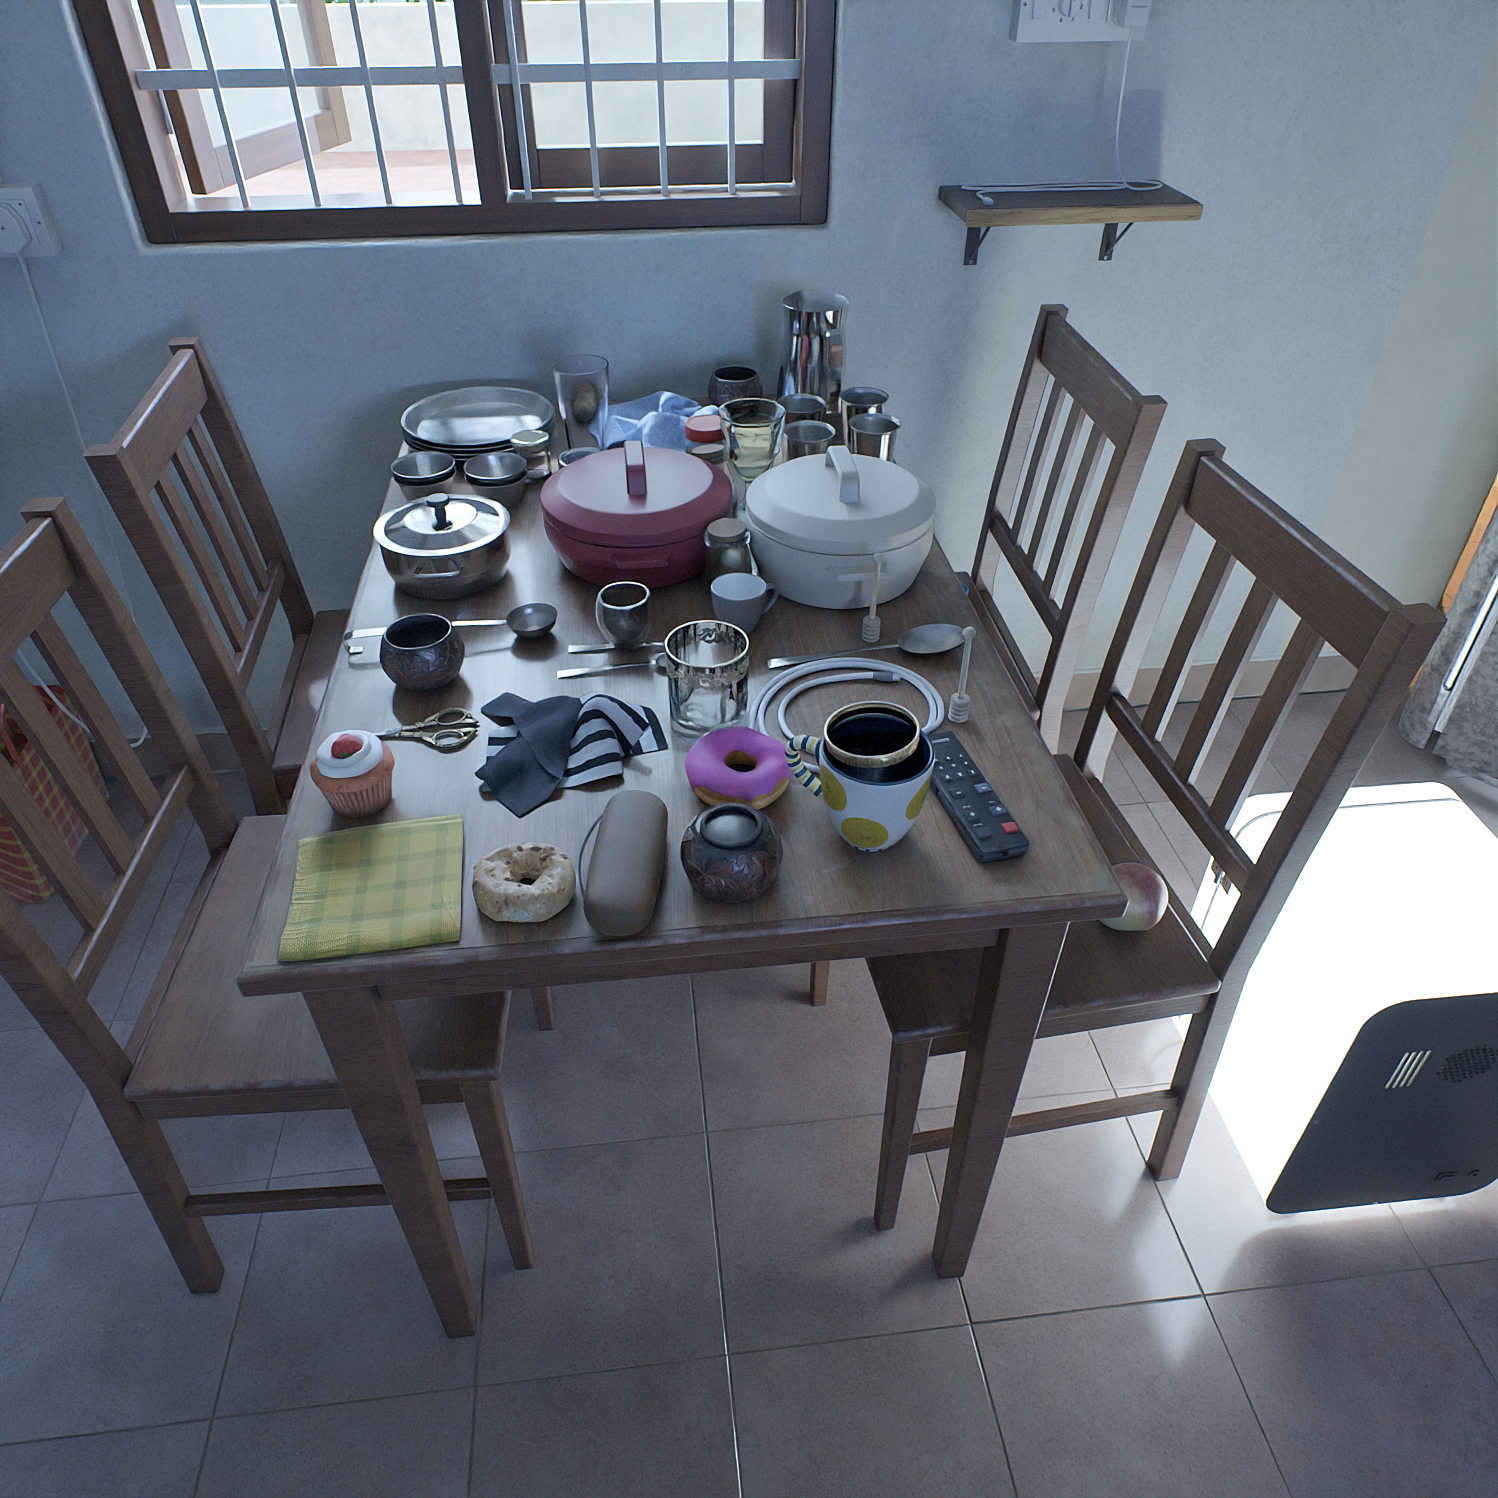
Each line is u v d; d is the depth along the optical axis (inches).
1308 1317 55.17
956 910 37.09
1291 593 45.10
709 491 53.19
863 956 40.70
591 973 39.51
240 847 56.35
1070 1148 62.48
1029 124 66.71
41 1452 50.46
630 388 73.77
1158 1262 57.35
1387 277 75.19
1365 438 82.64
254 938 36.12
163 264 65.86
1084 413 62.51
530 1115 64.14
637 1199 60.08
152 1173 49.29
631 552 51.41
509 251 67.66
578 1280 56.62
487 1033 47.33
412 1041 47.01
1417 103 68.57
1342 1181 57.02
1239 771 48.70
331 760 39.27
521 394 69.43
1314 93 67.52
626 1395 52.35
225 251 65.93
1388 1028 48.76
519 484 59.76
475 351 71.10
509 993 49.32
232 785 87.29
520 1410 51.84
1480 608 81.30
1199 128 67.98
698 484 53.54
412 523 52.31
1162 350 76.52
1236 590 89.87
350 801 39.84
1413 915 51.62
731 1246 58.03
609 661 48.71
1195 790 52.36
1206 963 50.39
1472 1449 50.55
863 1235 58.49
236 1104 47.02
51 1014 42.32
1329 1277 56.74
